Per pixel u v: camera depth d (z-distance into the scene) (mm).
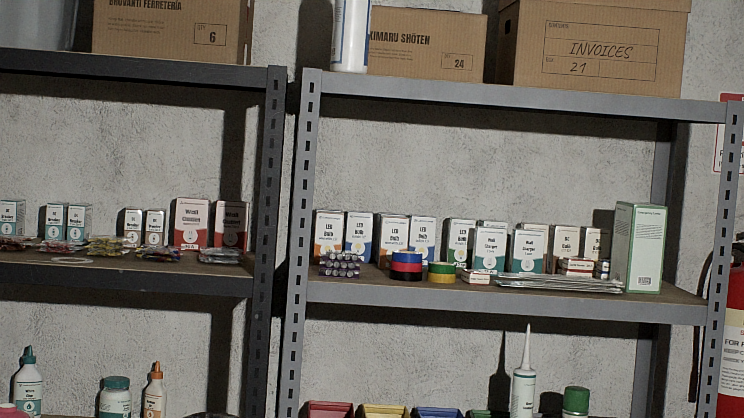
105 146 2692
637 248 2471
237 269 2392
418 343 2779
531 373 2532
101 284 2277
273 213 2287
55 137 2682
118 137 2692
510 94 2303
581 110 2315
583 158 2771
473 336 2787
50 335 2718
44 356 2720
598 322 2805
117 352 2731
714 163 2792
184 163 2707
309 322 2757
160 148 2701
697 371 2832
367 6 2295
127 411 2670
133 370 2737
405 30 2415
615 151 2775
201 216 2638
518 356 2798
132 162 2699
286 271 2744
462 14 2424
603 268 2593
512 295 2335
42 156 2684
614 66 2405
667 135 2774
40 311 2712
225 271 2348
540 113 2755
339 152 2730
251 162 2718
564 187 2773
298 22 2699
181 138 2702
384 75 2418
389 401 2785
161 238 2609
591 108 2316
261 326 2303
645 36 2402
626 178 2782
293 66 2707
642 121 2773
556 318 2797
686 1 2395
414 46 2419
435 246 2763
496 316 2787
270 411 2767
